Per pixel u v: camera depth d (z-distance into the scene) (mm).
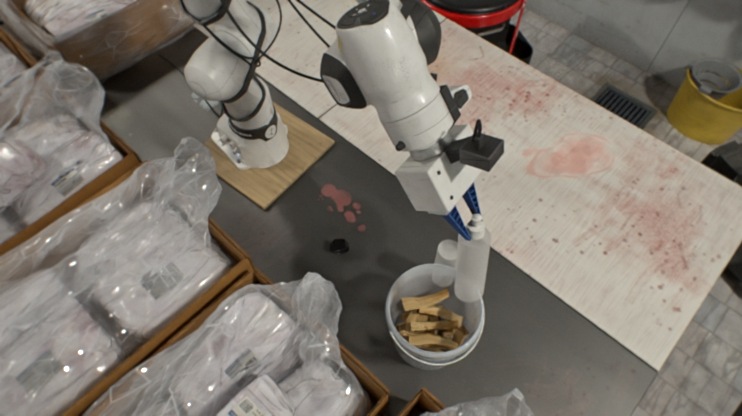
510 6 2044
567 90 1525
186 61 1594
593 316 1168
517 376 1100
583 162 1389
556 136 1436
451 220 726
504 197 1333
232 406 866
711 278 1214
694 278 1215
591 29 2805
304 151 1398
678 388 1909
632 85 2696
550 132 1443
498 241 1267
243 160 1369
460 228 736
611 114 1476
